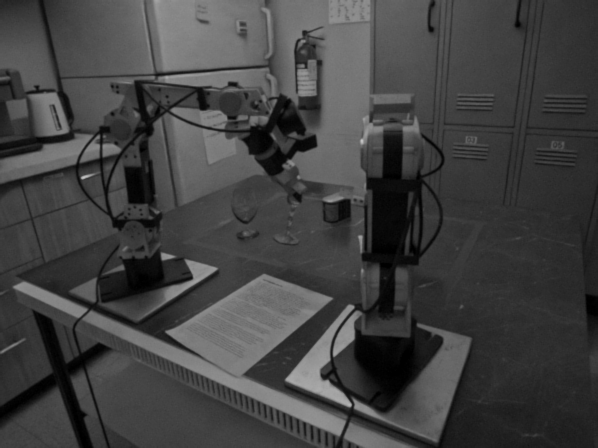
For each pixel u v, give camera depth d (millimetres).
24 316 1487
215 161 1985
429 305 890
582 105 1415
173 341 811
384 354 662
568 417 603
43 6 1930
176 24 1668
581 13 1333
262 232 1300
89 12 1754
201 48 1806
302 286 986
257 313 887
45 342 1169
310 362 722
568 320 819
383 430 599
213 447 1129
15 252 1430
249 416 1224
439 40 1568
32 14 1894
